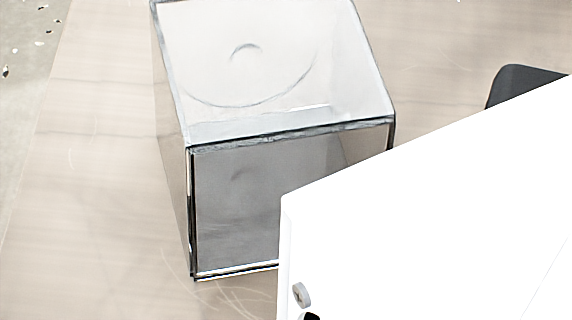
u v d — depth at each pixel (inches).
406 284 13.22
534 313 13.05
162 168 23.75
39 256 22.52
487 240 13.58
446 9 26.43
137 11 26.13
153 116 24.49
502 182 14.04
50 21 75.44
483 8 26.47
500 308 13.08
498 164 14.19
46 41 74.48
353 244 13.50
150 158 23.88
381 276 13.27
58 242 22.70
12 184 68.27
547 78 22.28
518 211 13.82
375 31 25.99
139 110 24.57
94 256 22.55
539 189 14.00
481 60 25.61
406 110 24.77
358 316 13.36
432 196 13.90
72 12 26.06
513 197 13.93
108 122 24.37
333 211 13.74
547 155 14.28
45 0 76.44
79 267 22.40
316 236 13.54
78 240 22.74
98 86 24.90
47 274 22.30
